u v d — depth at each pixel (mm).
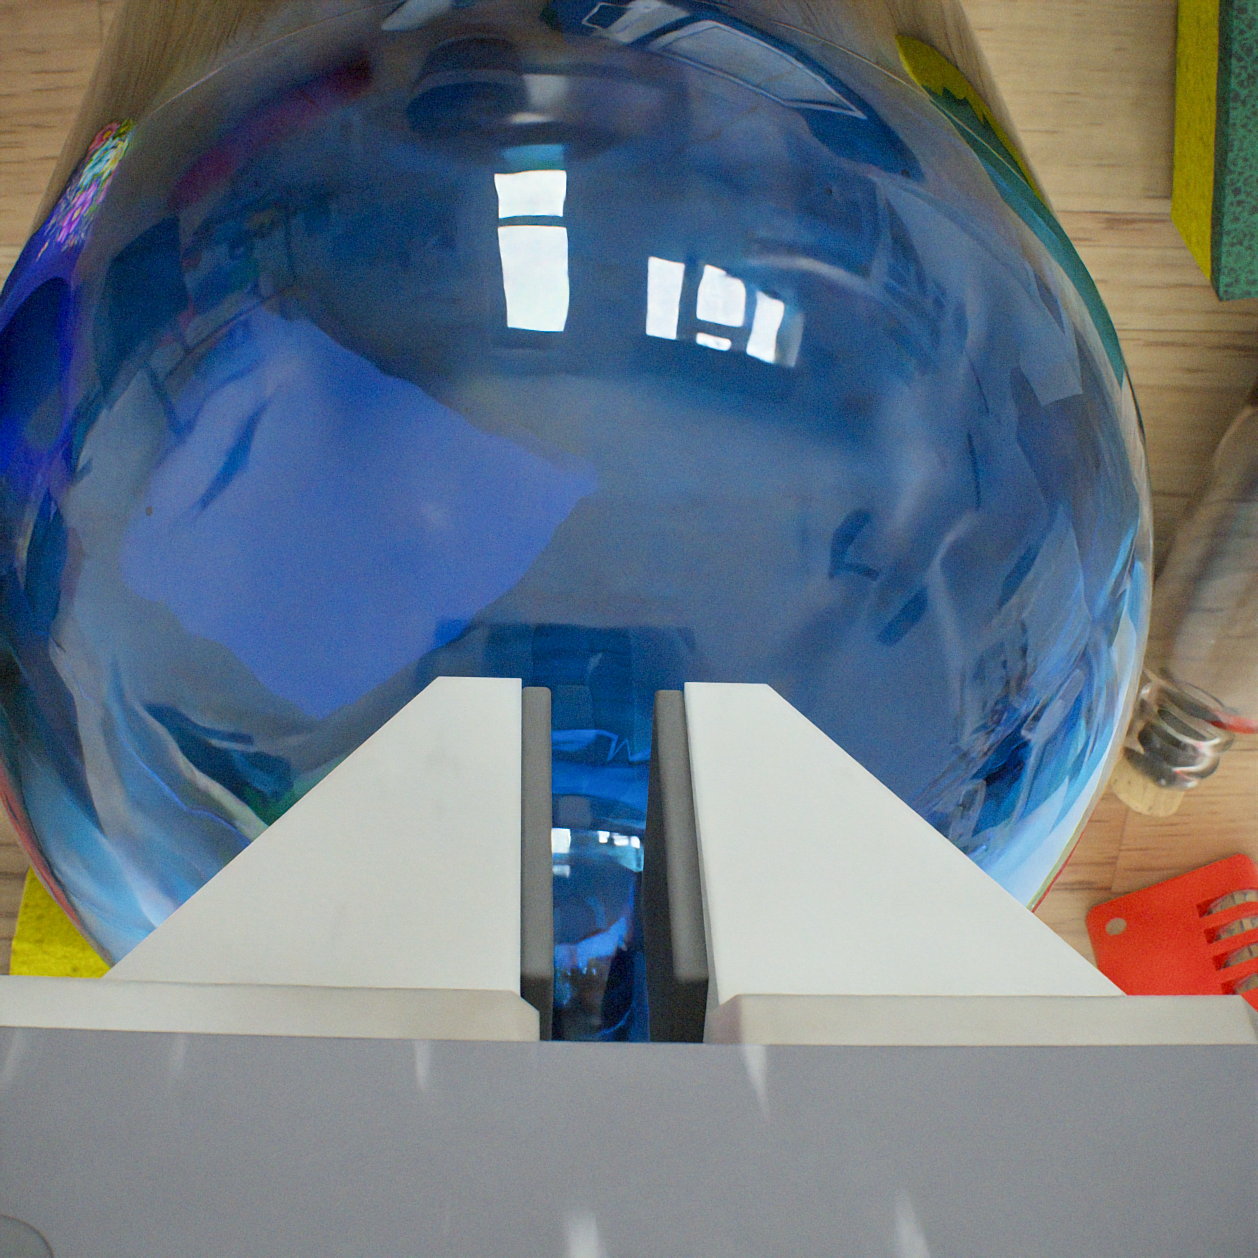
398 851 143
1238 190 373
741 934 138
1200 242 391
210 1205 96
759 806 150
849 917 140
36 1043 104
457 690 160
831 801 151
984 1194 99
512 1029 124
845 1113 103
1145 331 427
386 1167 99
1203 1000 128
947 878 144
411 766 152
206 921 136
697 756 154
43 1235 94
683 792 153
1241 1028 127
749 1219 97
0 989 124
